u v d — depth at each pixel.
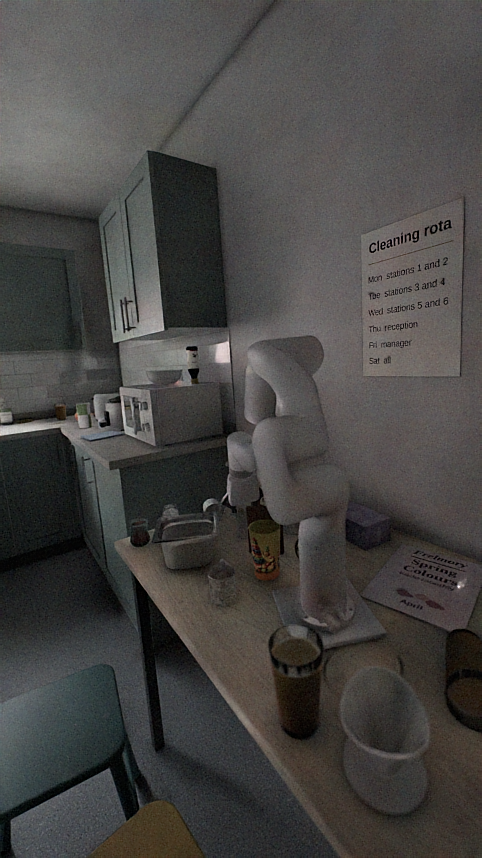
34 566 2.491
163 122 1.869
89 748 0.821
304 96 1.217
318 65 1.156
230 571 0.874
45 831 1.055
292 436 0.683
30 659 1.689
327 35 1.115
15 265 2.513
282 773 0.503
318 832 1.016
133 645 1.735
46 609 2.035
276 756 0.513
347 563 0.970
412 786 0.458
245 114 1.467
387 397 1.120
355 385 1.212
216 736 1.292
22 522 2.442
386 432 1.141
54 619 1.950
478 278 0.874
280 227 1.395
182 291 1.638
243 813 1.069
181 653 1.670
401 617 0.763
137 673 1.577
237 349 1.746
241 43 1.429
